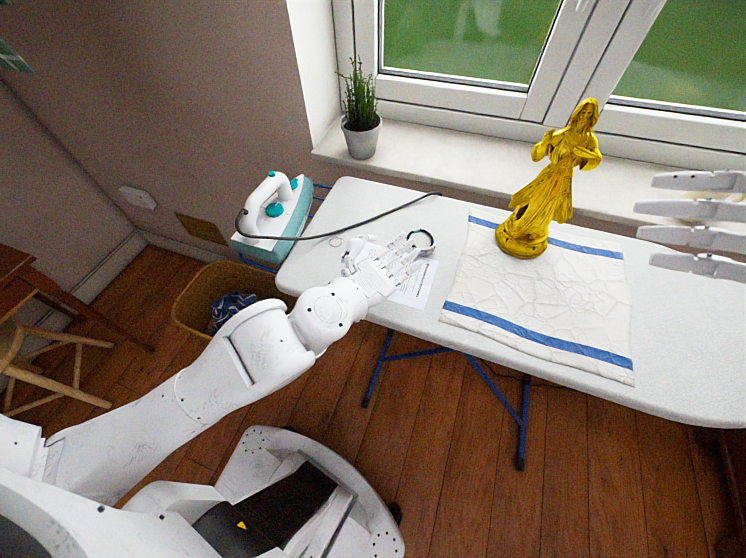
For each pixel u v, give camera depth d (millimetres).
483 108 832
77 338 1367
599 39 645
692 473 1156
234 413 1336
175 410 361
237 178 1119
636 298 597
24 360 1475
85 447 372
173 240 1761
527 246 642
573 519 1093
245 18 674
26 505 200
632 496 1124
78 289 1611
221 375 357
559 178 534
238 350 368
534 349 547
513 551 1052
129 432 366
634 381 511
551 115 784
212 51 764
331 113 930
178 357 1491
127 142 1191
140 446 365
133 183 1425
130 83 946
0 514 186
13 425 333
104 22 811
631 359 530
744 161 716
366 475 1191
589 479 1157
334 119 959
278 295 1567
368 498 880
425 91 852
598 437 1233
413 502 1138
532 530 1081
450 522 1102
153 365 1472
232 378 352
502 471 1182
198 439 1284
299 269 667
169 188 1344
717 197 613
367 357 1454
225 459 1239
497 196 763
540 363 533
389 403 1335
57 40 918
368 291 500
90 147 1317
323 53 798
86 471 358
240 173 1091
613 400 509
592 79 703
